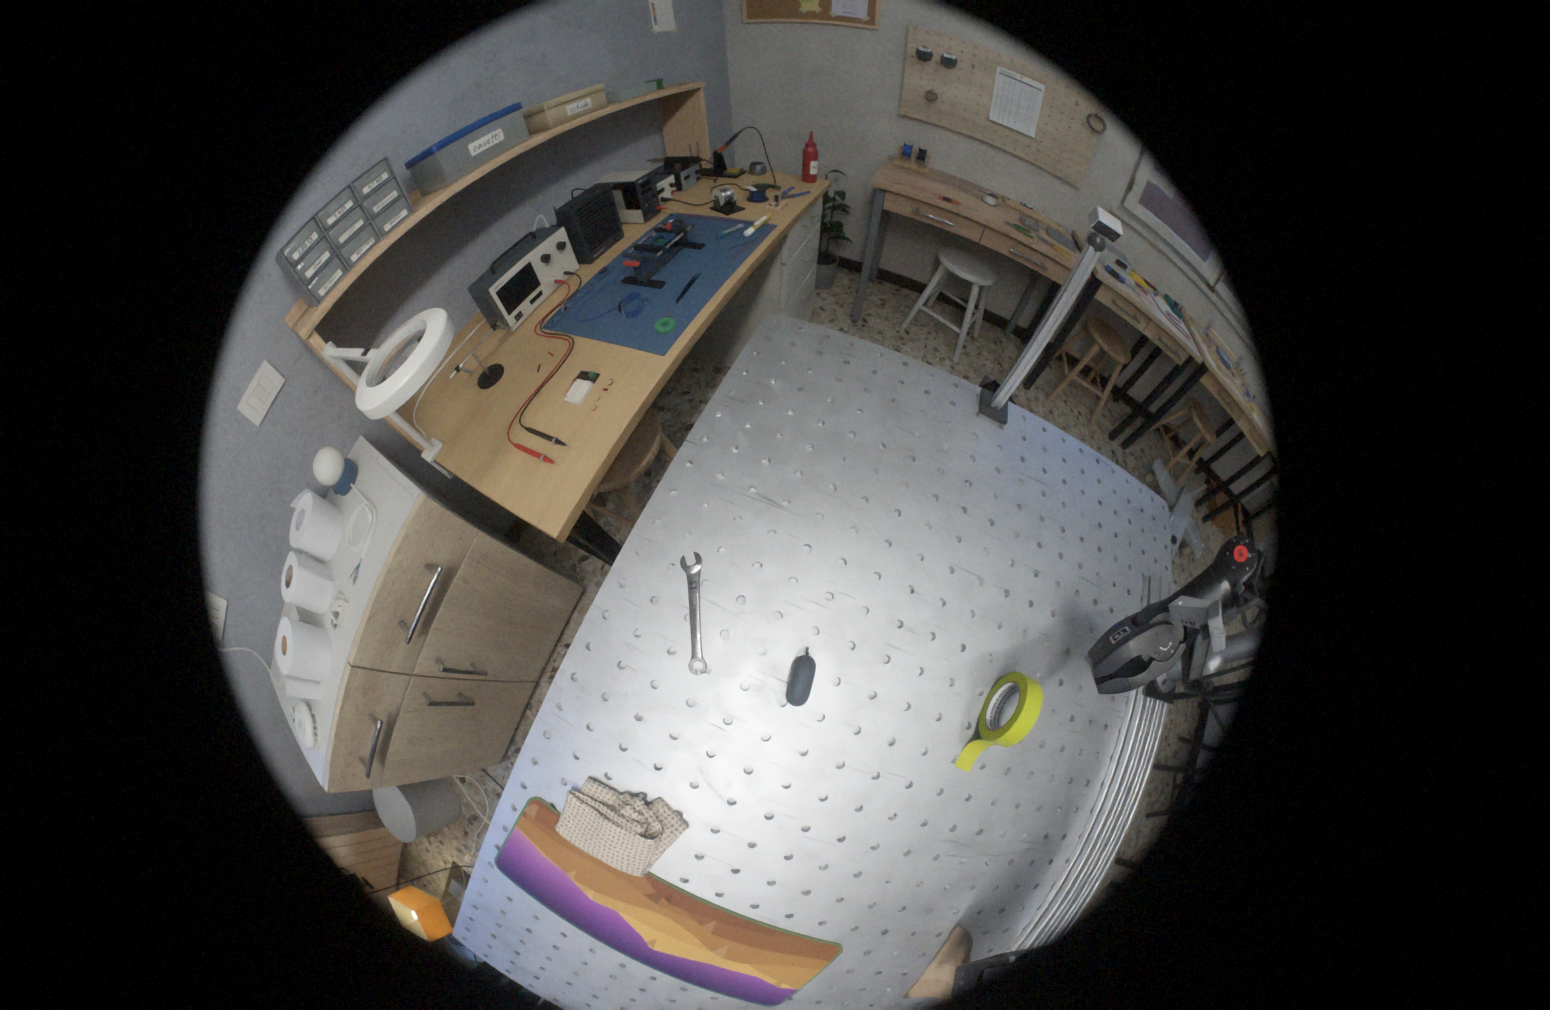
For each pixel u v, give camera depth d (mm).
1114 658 258
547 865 335
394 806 693
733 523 542
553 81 507
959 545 508
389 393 238
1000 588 477
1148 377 1238
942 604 487
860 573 503
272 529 392
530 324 732
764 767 408
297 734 305
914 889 303
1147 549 465
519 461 580
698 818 380
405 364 247
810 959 258
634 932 288
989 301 1606
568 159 763
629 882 332
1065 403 1479
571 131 696
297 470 445
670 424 1498
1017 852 296
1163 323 719
